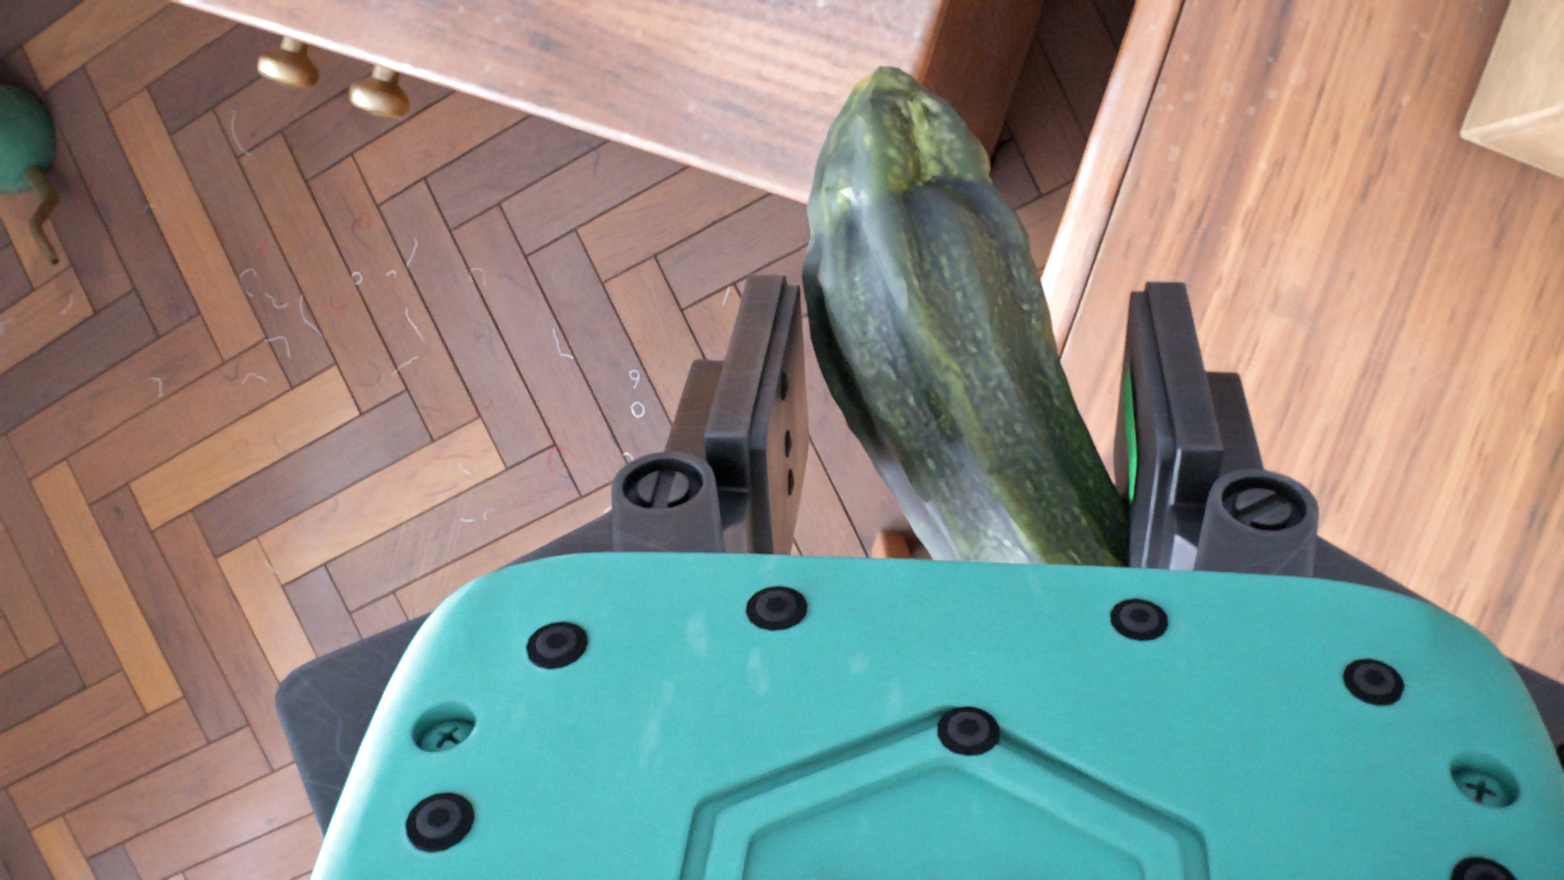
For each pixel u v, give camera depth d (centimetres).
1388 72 34.2
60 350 127.1
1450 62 33.9
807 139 34.1
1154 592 11.6
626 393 117.4
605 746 10.6
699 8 34.2
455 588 122.9
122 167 123.2
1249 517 14.7
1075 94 107.1
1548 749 10.3
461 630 11.9
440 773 10.6
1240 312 35.8
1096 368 36.7
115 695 131.4
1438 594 35.8
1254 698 10.6
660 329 116.0
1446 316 34.8
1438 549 35.7
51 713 133.3
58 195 124.9
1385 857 9.4
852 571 12.0
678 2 34.2
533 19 35.0
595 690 11.1
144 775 132.3
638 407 117.3
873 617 11.5
